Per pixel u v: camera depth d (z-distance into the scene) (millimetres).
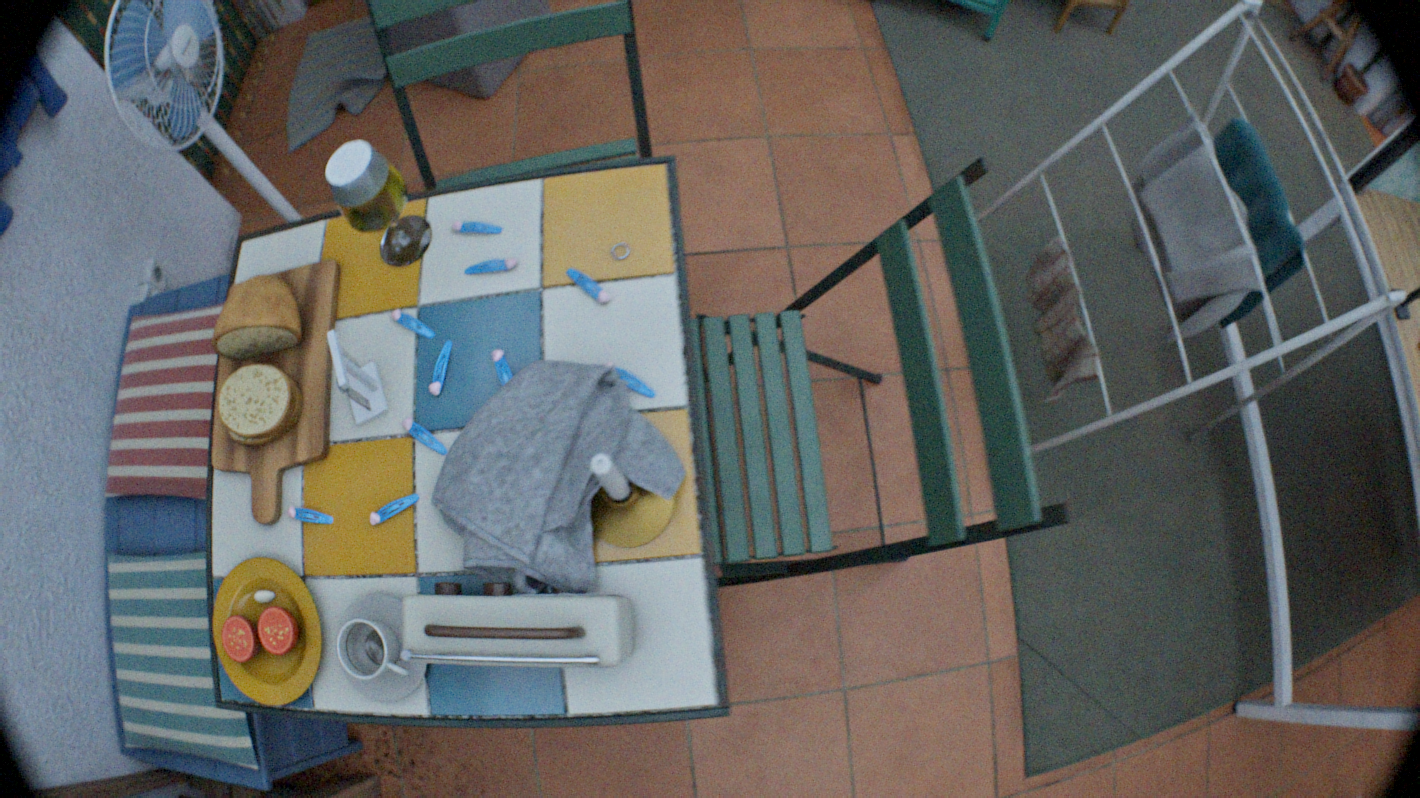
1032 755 1314
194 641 870
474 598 594
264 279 721
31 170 755
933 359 814
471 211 823
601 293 782
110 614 933
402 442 749
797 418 1039
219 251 1539
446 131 1697
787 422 1037
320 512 728
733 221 1622
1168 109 1775
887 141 1690
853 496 1464
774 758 1328
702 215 1625
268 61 1811
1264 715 1181
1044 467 1476
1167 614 1386
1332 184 643
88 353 1005
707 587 719
